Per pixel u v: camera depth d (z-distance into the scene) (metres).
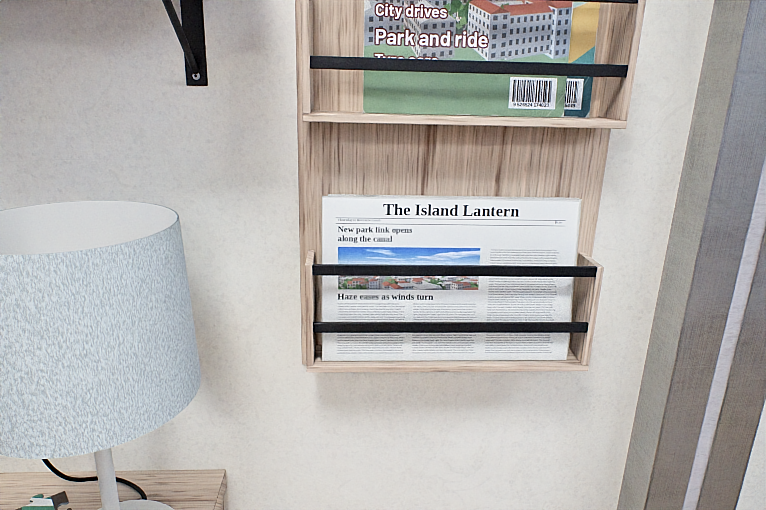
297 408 0.722
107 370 0.450
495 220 0.628
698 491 0.724
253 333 0.686
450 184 0.634
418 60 0.540
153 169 0.619
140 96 0.595
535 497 0.787
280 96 0.603
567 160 0.633
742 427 0.693
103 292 0.435
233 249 0.652
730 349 0.661
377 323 0.624
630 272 0.689
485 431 0.749
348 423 0.733
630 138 0.637
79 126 0.601
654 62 0.613
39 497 0.683
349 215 0.618
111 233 0.590
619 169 0.648
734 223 0.609
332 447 0.743
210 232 0.644
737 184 0.595
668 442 0.693
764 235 0.616
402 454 0.753
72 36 0.573
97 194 0.624
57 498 0.682
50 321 0.422
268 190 0.633
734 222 0.608
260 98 0.602
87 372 0.442
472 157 0.626
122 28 0.574
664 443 0.694
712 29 0.595
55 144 0.605
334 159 0.619
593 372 0.730
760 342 0.657
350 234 0.621
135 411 0.472
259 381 0.707
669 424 0.685
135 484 0.706
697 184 0.618
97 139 0.606
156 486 0.710
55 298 0.419
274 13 0.577
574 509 0.797
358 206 0.616
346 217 0.618
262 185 0.631
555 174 0.637
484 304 0.645
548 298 0.648
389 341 0.646
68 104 0.593
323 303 0.634
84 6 0.566
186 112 0.602
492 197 0.634
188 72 0.586
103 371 0.448
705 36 0.608
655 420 0.698
